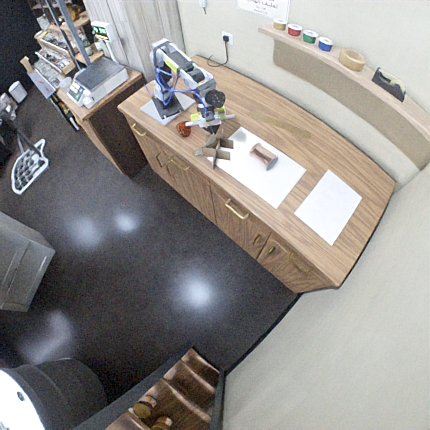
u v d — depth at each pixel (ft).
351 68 2.298
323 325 2.793
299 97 3.934
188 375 3.680
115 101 4.587
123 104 4.205
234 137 3.768
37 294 5.840
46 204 6.884
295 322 4.075
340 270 3.009
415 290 1.416
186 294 5.838
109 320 5.622
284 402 1.851
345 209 3.297
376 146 3.392
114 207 6.703
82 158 7.404
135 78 4.531
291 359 2.750
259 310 5.636
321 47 2.419
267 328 5.471
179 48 4.761
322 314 3.164
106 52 4.955
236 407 2.643
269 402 2.096
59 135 7.934
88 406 3.888
